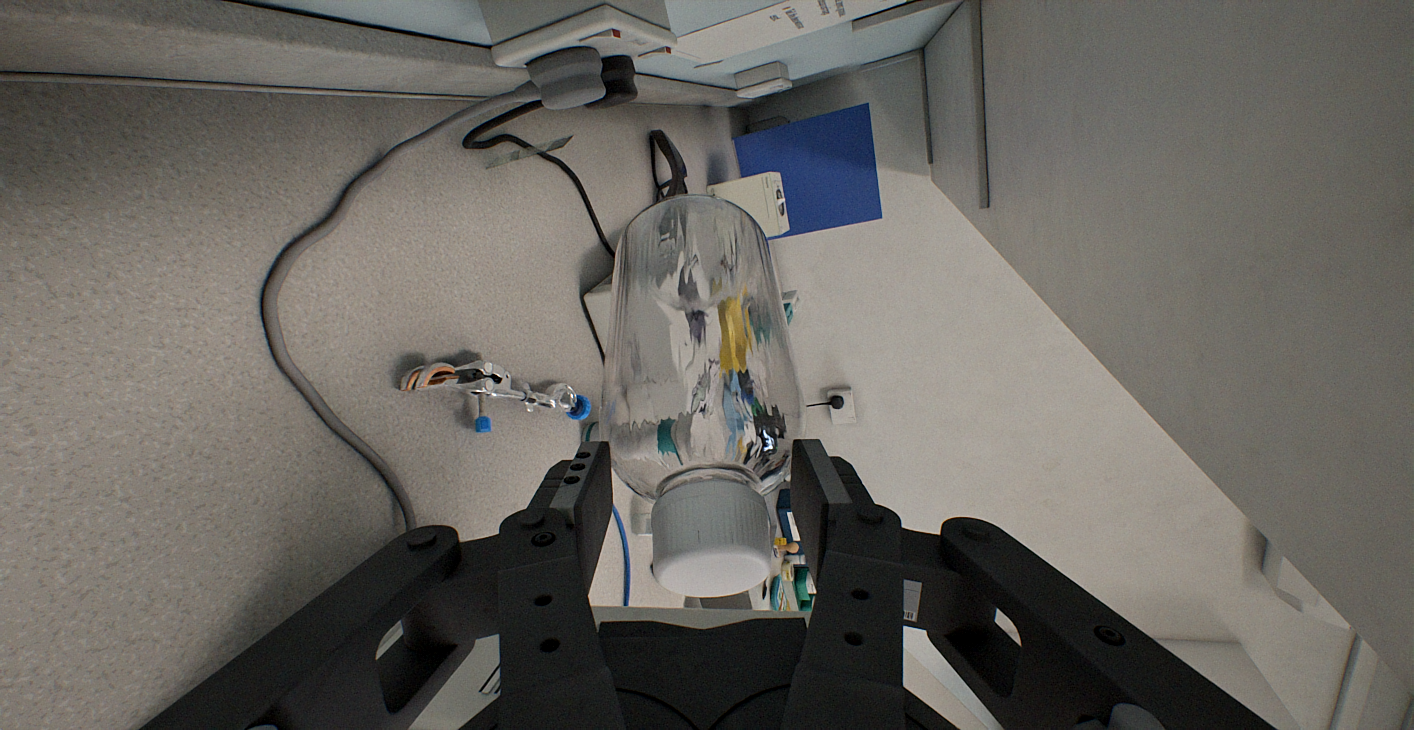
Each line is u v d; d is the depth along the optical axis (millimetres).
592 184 628
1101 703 72
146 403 238
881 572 83
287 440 289
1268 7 190
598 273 618
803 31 642
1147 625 1850
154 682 231
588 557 120
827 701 58
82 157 229
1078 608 82
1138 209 298
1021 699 85
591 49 317
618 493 606
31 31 185
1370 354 165
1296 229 188
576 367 555
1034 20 437
